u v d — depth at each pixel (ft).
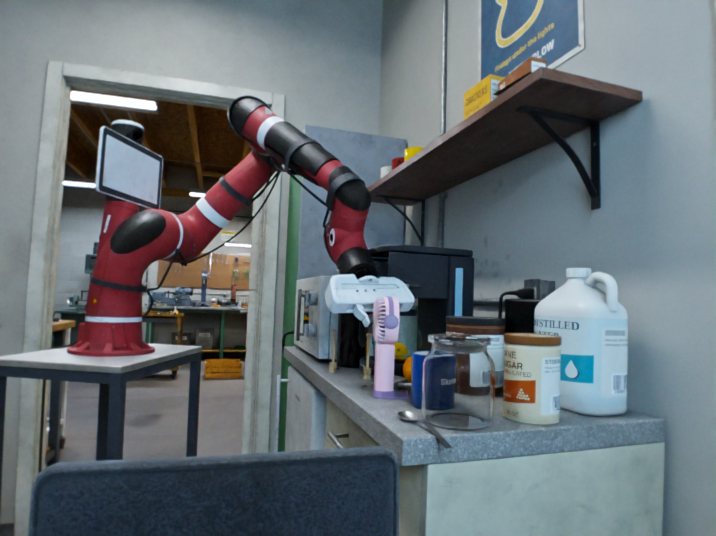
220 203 4.284
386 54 7.629
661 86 2.699
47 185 6.249
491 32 4.534
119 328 3.689
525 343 2.398
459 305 3.778
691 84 2.513
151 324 24.762
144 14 6.774
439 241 5.325
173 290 25.522
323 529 1.768
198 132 19.301
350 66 7.715
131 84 6.641
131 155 3.893
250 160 4.334
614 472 2.412
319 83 7.538
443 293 3.742
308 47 7.512
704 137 2.433
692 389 2.430
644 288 2.760
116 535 1.566
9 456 5.987
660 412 2.605
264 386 6.997
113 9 6.646
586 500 2.349
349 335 4.138
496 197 4.348
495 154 3.928
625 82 2.958
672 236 2.597
